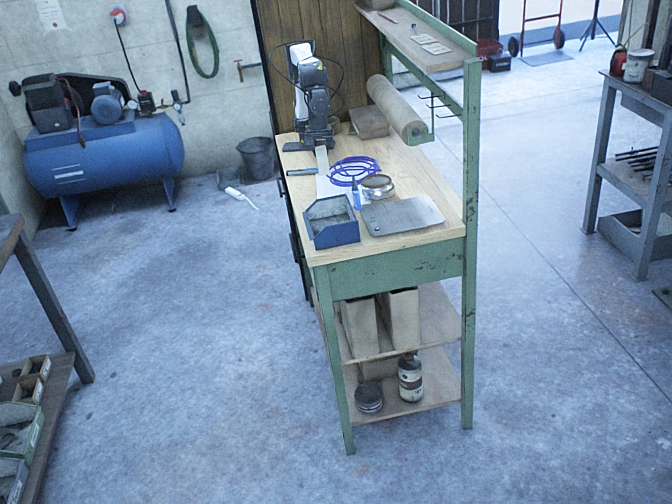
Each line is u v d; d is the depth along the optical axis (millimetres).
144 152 3601
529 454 2038
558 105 4477
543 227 3164
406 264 1711
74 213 3927
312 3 2159
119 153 3586
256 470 2130
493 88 4951
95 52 3710
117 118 3514
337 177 1997
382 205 1769
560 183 3521
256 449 2206
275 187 3966
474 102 1453
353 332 1846
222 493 2070
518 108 4533
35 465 2023
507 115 4447
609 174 2760
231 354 2657
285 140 2324
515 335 2522
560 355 2395
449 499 1939
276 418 2317
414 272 1732
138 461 2232
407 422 2218
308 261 1630
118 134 3583
